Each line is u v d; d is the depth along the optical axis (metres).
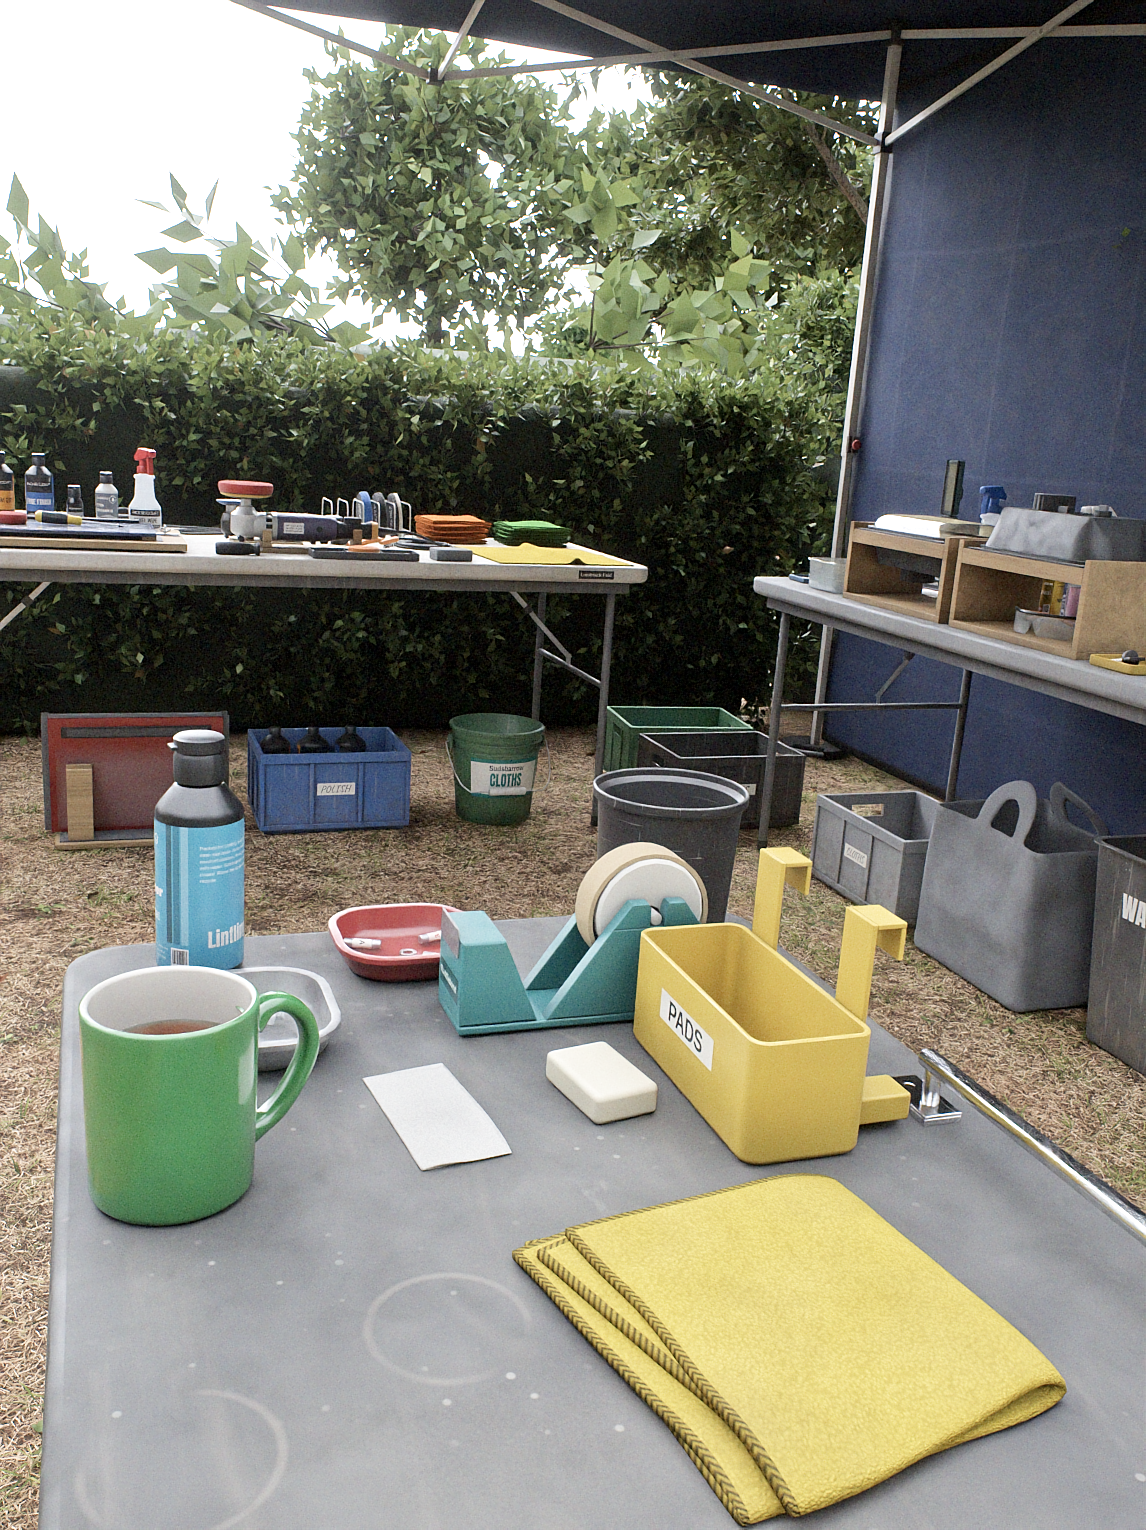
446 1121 0.711
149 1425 0.493
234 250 9.030
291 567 3.282
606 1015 0.837
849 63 4.287
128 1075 0.586
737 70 4.172
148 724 3.389
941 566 2.888
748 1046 0.676
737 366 10.547
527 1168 0.675
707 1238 0.602
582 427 4.652
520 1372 0.531
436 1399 0.514
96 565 3.137
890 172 4.368
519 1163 0.679
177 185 9.120
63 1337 0.536
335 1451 0.486
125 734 3.371
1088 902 2.715
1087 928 2.728
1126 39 3.380
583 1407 0.515
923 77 4.189
